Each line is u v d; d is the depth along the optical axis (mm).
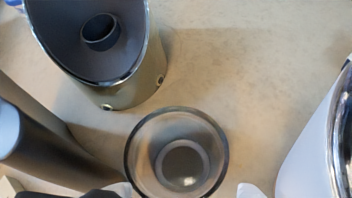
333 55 211
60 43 178
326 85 201
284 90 205
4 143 83
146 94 214
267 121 197
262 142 191
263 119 199
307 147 88
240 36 233
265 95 206
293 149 119
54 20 174
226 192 181
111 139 211
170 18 254
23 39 282
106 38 181
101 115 221
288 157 129
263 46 225
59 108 231
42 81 248
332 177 64
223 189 182
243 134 196
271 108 201
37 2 160
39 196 77
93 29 201
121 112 219
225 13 247
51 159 103
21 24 296
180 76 225
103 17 195
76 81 182
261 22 237
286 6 241
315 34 223
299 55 216
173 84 223
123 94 198
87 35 197
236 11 246
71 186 128
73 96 234
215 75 220
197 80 221
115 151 206
